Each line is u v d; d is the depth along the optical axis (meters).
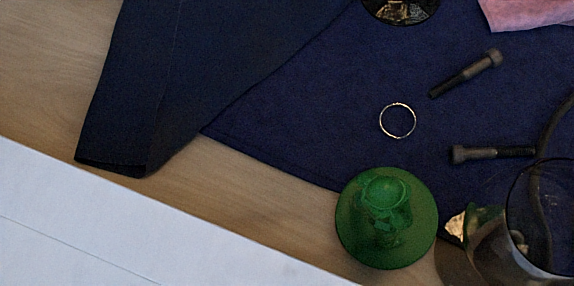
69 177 0.454
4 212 0.446
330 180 0.607
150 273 0.434
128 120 0.623
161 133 0.616
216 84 0.626
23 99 0.635
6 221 0.445
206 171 0.613
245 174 0.612
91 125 0.618
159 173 0.612
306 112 0.627
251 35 0.649
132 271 0.435
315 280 0.433
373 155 0.614
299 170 0.610
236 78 0.627
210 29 0.651
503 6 0.653
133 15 0.653
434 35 0.653
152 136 0.613
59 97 0.636
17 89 0.638
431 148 0.616
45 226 0.444
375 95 0.633
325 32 0.654
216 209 0.602
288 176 0.612
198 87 0.629
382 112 0.622
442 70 0.641
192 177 0.611
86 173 0.455
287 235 0.595
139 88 0.630
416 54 0.646
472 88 0.635
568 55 0.646
